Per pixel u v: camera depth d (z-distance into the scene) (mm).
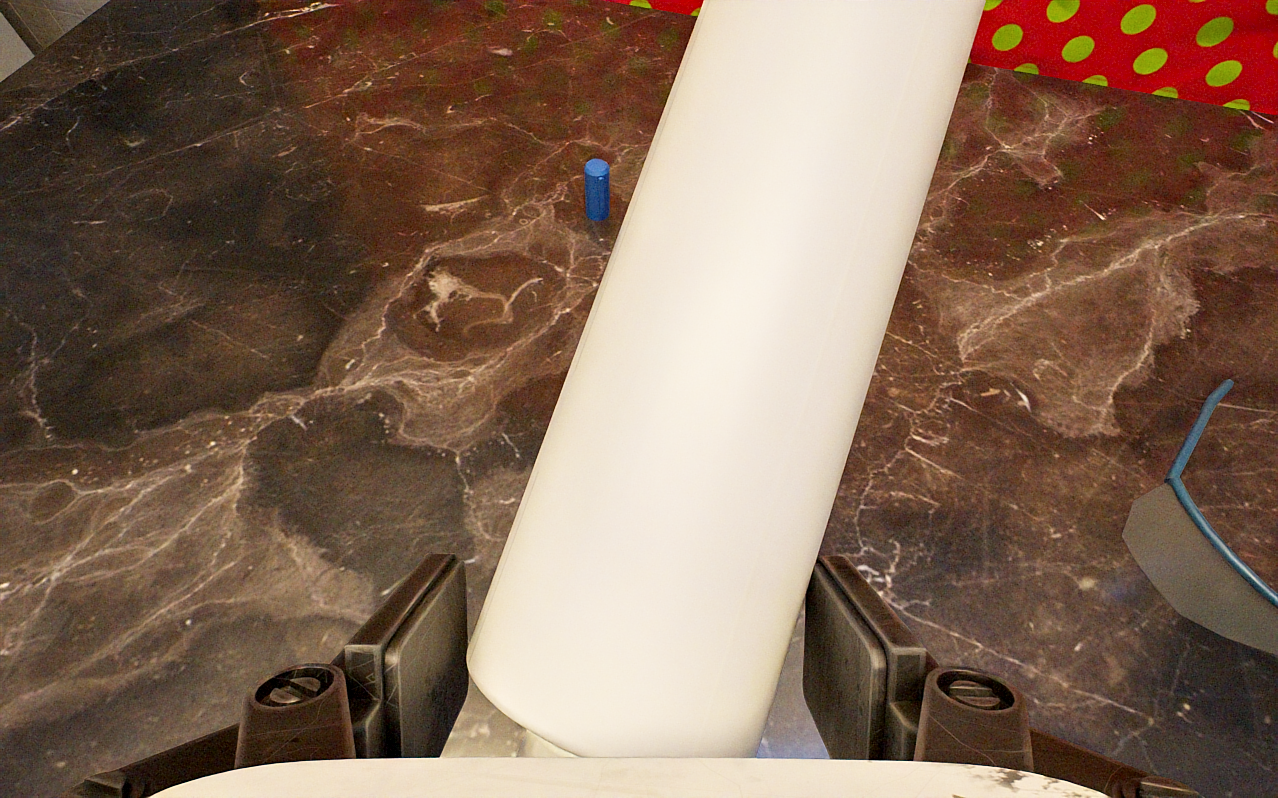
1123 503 352
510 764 62
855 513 342
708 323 113
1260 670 308
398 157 477
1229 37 515
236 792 58
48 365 370
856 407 125
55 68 517
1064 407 383
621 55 560
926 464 359
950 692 89
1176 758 286
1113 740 289
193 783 60
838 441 121
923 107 125
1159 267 449
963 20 131
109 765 269
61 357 373
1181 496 305
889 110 120
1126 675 304
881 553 331
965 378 392
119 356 375
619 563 108
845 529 337
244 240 427
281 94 511
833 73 118
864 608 106
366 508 332
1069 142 520
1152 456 368
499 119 506
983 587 324
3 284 400
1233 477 363
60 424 351
